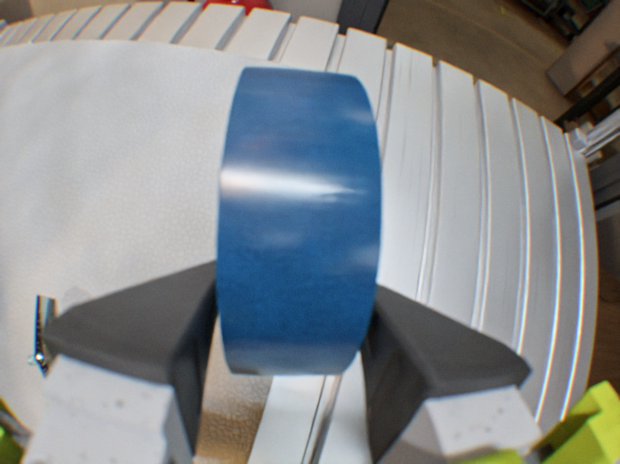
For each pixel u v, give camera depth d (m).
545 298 0.203
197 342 0.058
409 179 0.210
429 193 0.224
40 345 0.127
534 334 0.193
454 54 1.419
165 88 0.201
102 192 0.175
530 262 0.209
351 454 0.158
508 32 1.663
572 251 0.220
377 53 0.242
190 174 0.186
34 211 0.164
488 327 0.190
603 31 0.929
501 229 0.212
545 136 0.255
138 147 0.186
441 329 0.065
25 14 0.462
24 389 0.129
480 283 0.204
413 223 0.202
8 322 0.140
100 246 0.166
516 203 0.221
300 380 0.167
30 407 0.126
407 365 0.055
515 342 0.196
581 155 0.261
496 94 0.254
